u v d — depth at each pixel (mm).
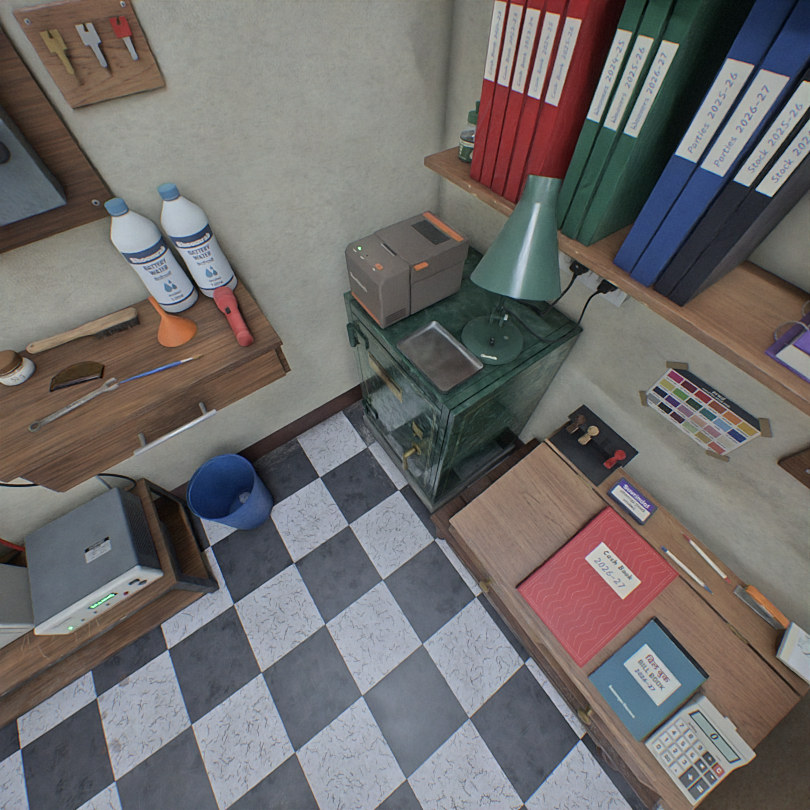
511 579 905
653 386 846
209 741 1063
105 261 727
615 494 928
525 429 1417
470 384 829
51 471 637
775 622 758
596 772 1017
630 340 839
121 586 949
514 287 513
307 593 1292
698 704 712
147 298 827
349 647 1200
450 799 991
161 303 774
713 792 778
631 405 931
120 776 1013
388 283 809
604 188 521
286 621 1243
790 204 464
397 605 1269
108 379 697
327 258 1059
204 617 1249
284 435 1578
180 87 610
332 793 1000
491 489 1008
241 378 763
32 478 623
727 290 535
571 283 821
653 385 845
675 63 389
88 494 1135
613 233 617
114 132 600
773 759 742
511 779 1013
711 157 397
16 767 1017
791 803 644
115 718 1090
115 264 742
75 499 1116
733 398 707
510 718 1092
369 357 1092
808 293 532
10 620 905
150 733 1071
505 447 1459
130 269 766
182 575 1099
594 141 500
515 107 566
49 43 475
